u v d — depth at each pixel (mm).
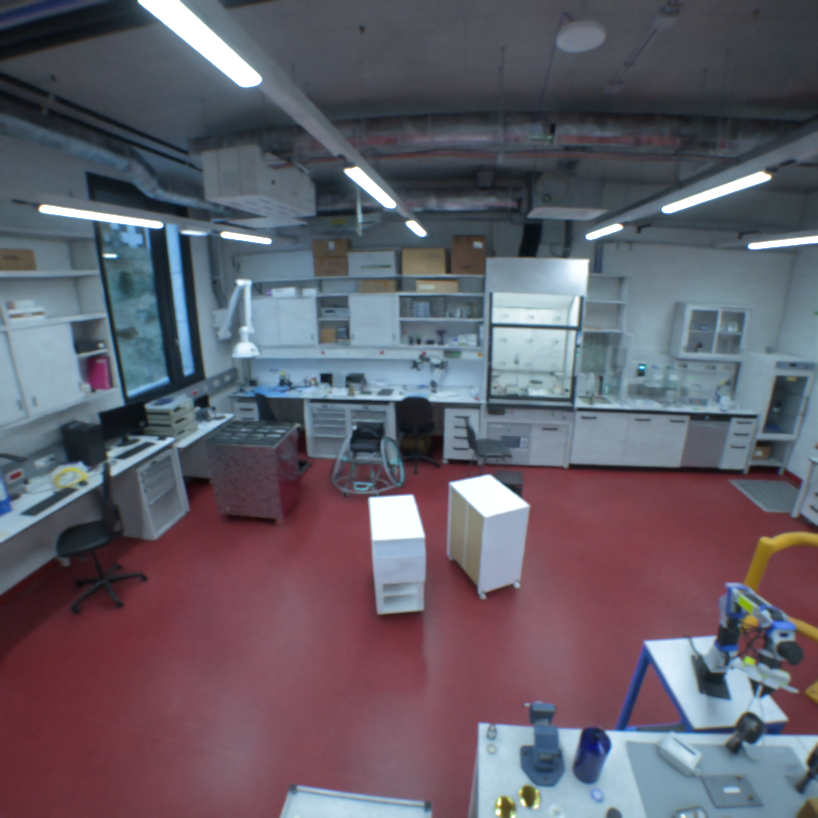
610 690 2452
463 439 5684
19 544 3207
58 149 2663
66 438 3540
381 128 2981
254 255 6126
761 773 1183
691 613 3026
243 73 940
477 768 1407
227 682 2540
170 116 2937
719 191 2041
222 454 4168
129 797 1838
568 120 2788
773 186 4655
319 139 1564
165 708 2328
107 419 3899
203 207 4414
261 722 2287
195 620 3050
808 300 4840
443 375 6214
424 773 2023
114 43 1931
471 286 5868
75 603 3014
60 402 3289
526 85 2618
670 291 5476
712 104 2668
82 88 2355
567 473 5522
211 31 771
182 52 2087
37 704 2271
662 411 5155
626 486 5117
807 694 2261
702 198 2234
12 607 3033
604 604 3199
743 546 3797
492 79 2552
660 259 5364
